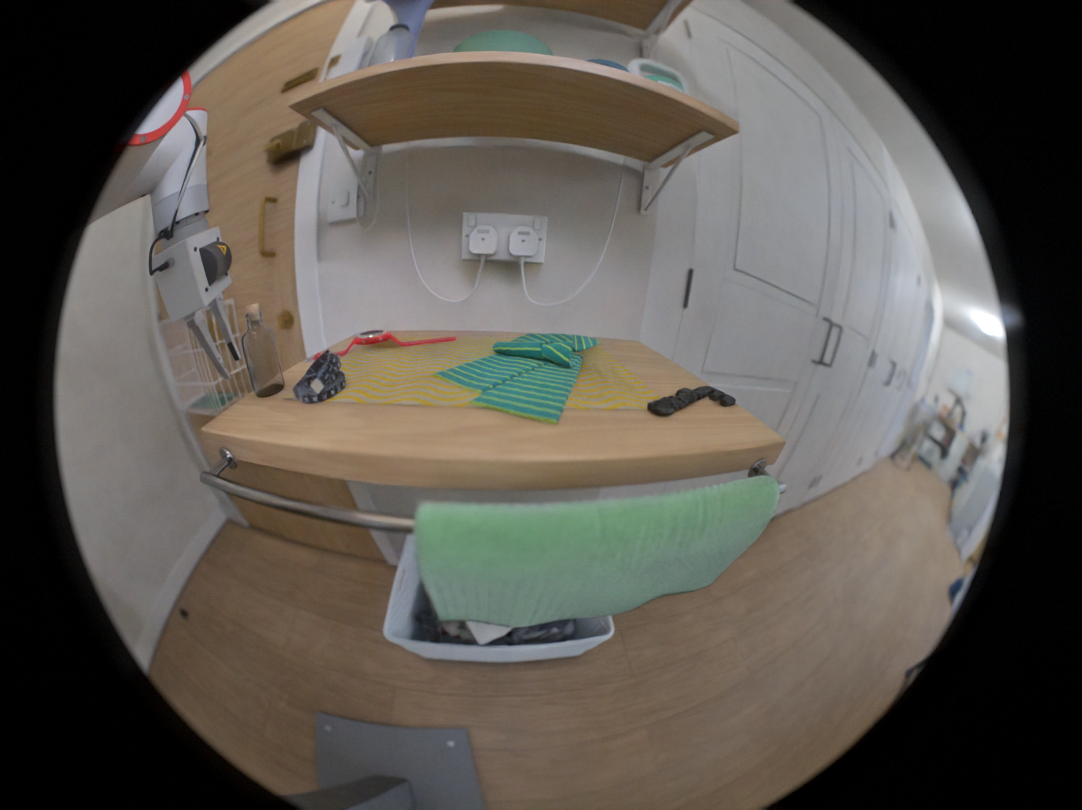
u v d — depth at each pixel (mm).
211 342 177
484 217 386
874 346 629
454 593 149
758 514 156
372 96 159
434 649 421
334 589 683
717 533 150
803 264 471
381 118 216
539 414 213
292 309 434
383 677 450
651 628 675
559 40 218
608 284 487
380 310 467
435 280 456
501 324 507
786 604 605
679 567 163
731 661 476
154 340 330
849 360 645
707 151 352
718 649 538
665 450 182
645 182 389
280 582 610
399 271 439
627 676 521
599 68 143
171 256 82
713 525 148
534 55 133
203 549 511
